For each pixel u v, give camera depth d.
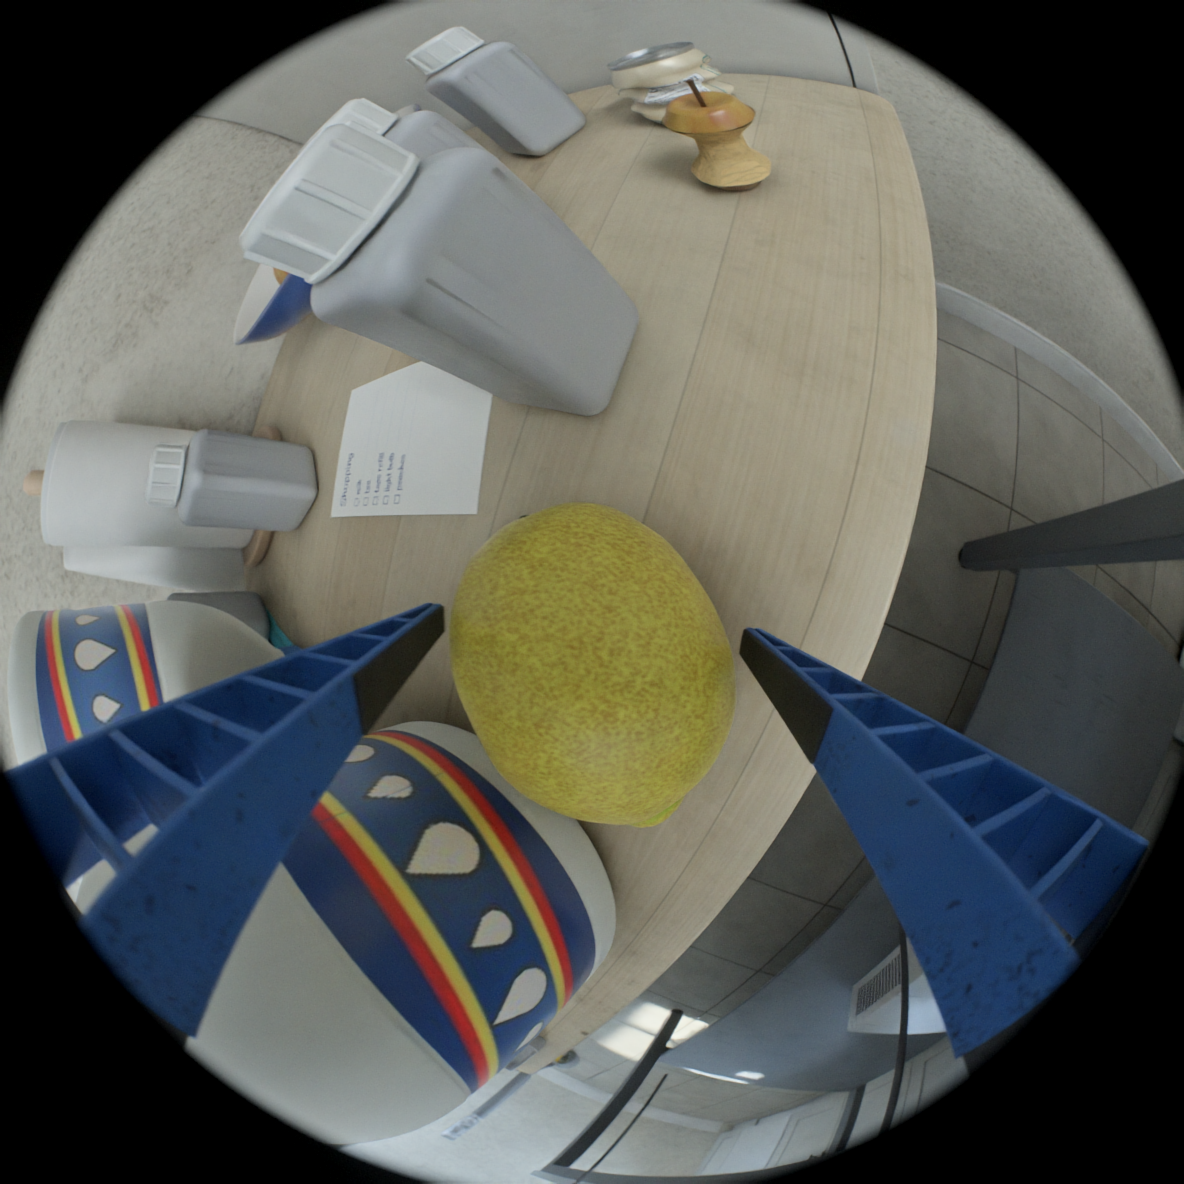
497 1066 0.063
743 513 0.135
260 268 0.240
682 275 0.140
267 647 0.236
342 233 0.054
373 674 0.068
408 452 0.209
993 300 0.421
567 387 0.127
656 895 0.148
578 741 0.084
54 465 0.082
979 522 0.600
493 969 0.082
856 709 0.067
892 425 0.109
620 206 0.151
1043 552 0.293
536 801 0.100
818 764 0.065
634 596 0.090
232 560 0.312
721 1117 0.676
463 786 0.134
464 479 0.189
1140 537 0.095
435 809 0.118
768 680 0.091
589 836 0.162
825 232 0.109
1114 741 0.237
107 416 0.176
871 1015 0.318
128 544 0.191
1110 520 0.146
